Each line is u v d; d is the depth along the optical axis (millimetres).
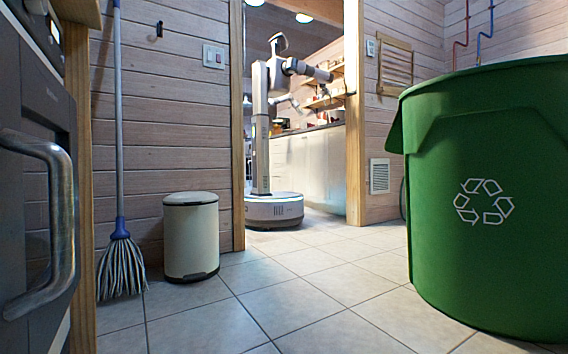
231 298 992
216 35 1466
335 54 3368
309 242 1685
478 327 784
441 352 695
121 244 993
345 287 1067
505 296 739
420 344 727
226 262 1359
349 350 707
